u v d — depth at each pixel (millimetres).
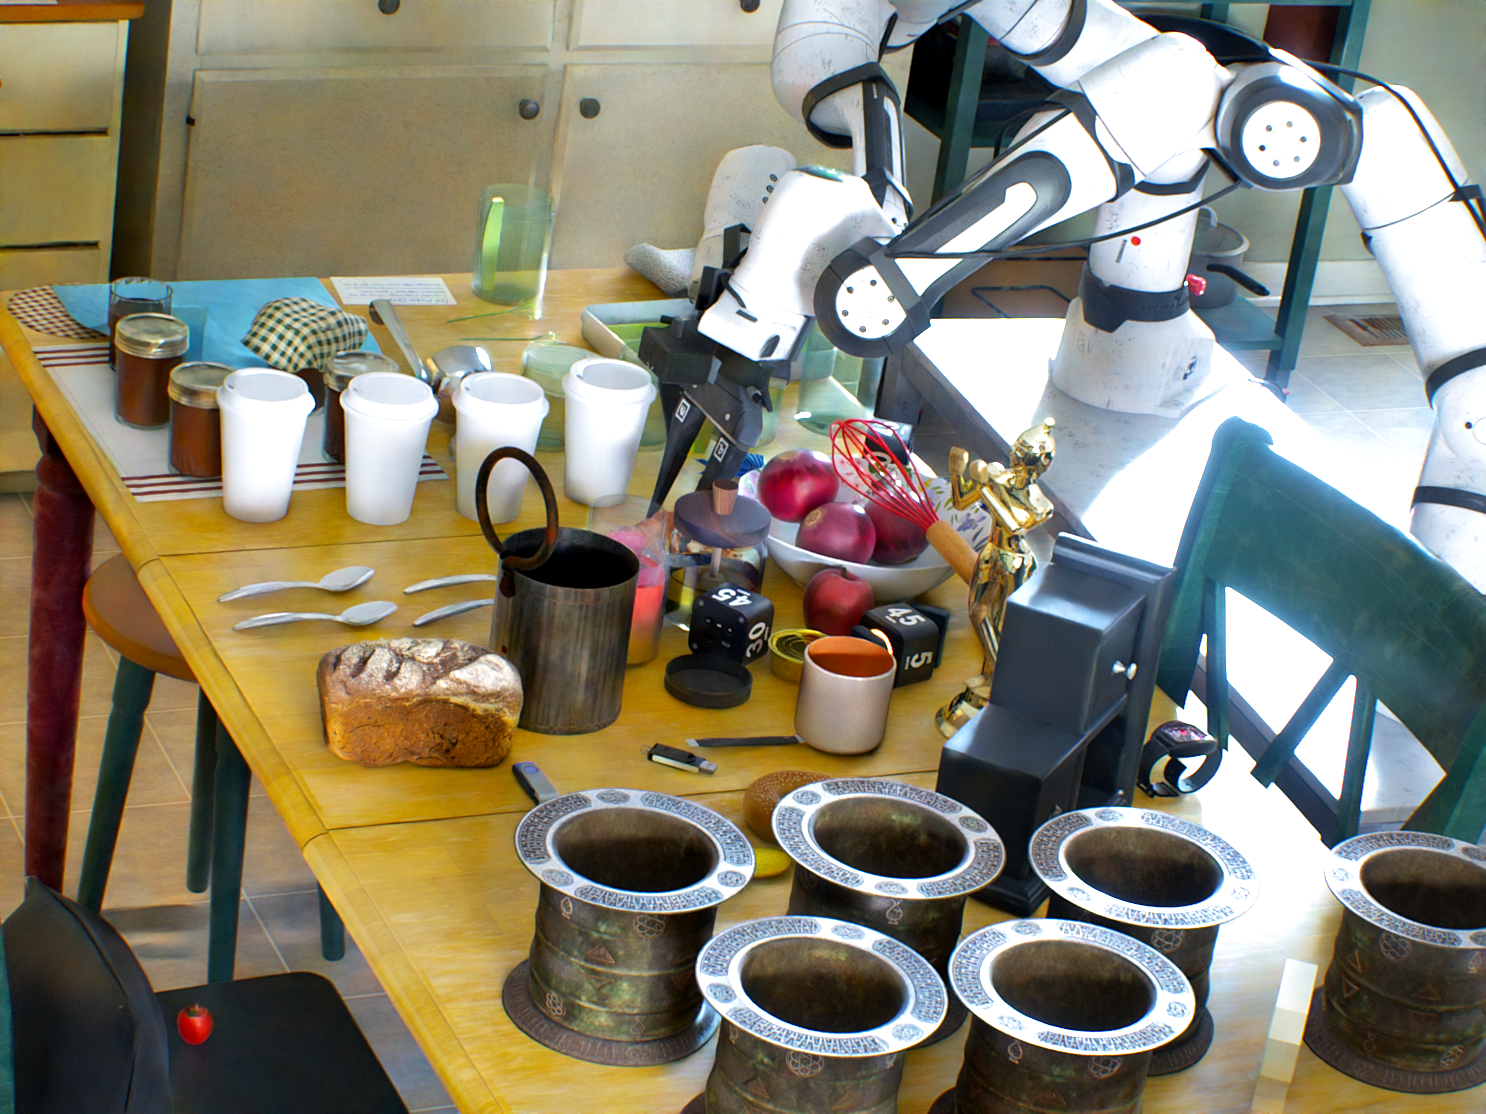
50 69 4811
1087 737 2989
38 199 4888
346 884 2846
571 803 2722
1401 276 3284
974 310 5905
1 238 4891
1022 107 5649
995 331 4207
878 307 3241
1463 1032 2766
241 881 3923
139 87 5142
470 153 5244
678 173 5402
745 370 3372
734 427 3357
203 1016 3121
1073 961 2638
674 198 5418
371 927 2795
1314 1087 2756
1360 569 3206
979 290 5965
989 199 3237
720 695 3180
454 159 5238
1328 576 3239
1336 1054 2790
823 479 3443
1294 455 3991
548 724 3100
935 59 5728
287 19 5031
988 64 5647
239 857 3904
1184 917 2689
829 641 3169
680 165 5397
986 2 3888
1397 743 3386
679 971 2658
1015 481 3119
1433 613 3114
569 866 2718
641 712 3164
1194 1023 2771
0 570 4902
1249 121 3193
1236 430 3321
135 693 3918
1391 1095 2759
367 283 3981
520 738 3092
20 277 4928
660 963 2644
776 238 3331
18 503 5097
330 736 2987
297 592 3282
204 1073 3094
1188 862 2796
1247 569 3318
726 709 3191
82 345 3721
